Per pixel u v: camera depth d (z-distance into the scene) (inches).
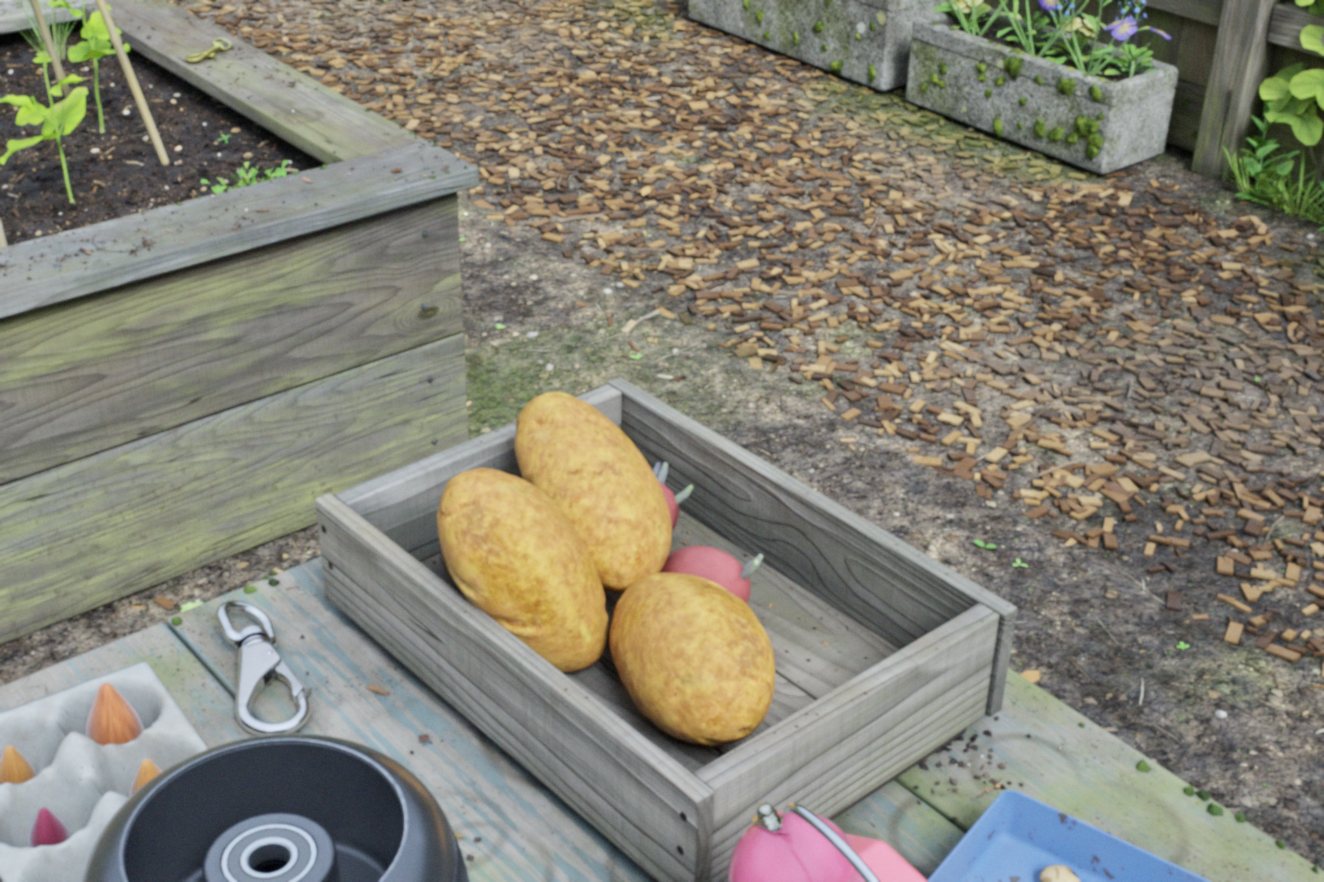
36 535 83.19
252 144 98.66
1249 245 130.04
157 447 85.57
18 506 81.90
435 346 94.51
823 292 120.84
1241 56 134.94
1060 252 128.27
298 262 86.37
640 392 39.25
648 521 34.07
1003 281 123.25
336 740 26.42
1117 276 124.76
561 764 30.81
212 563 90.81
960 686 32.34
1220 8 136.82
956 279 123.78
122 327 81.46
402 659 34.50
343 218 85.98
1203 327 117.54
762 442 102.73
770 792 29.22
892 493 98.17
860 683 30.38
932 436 104.01
